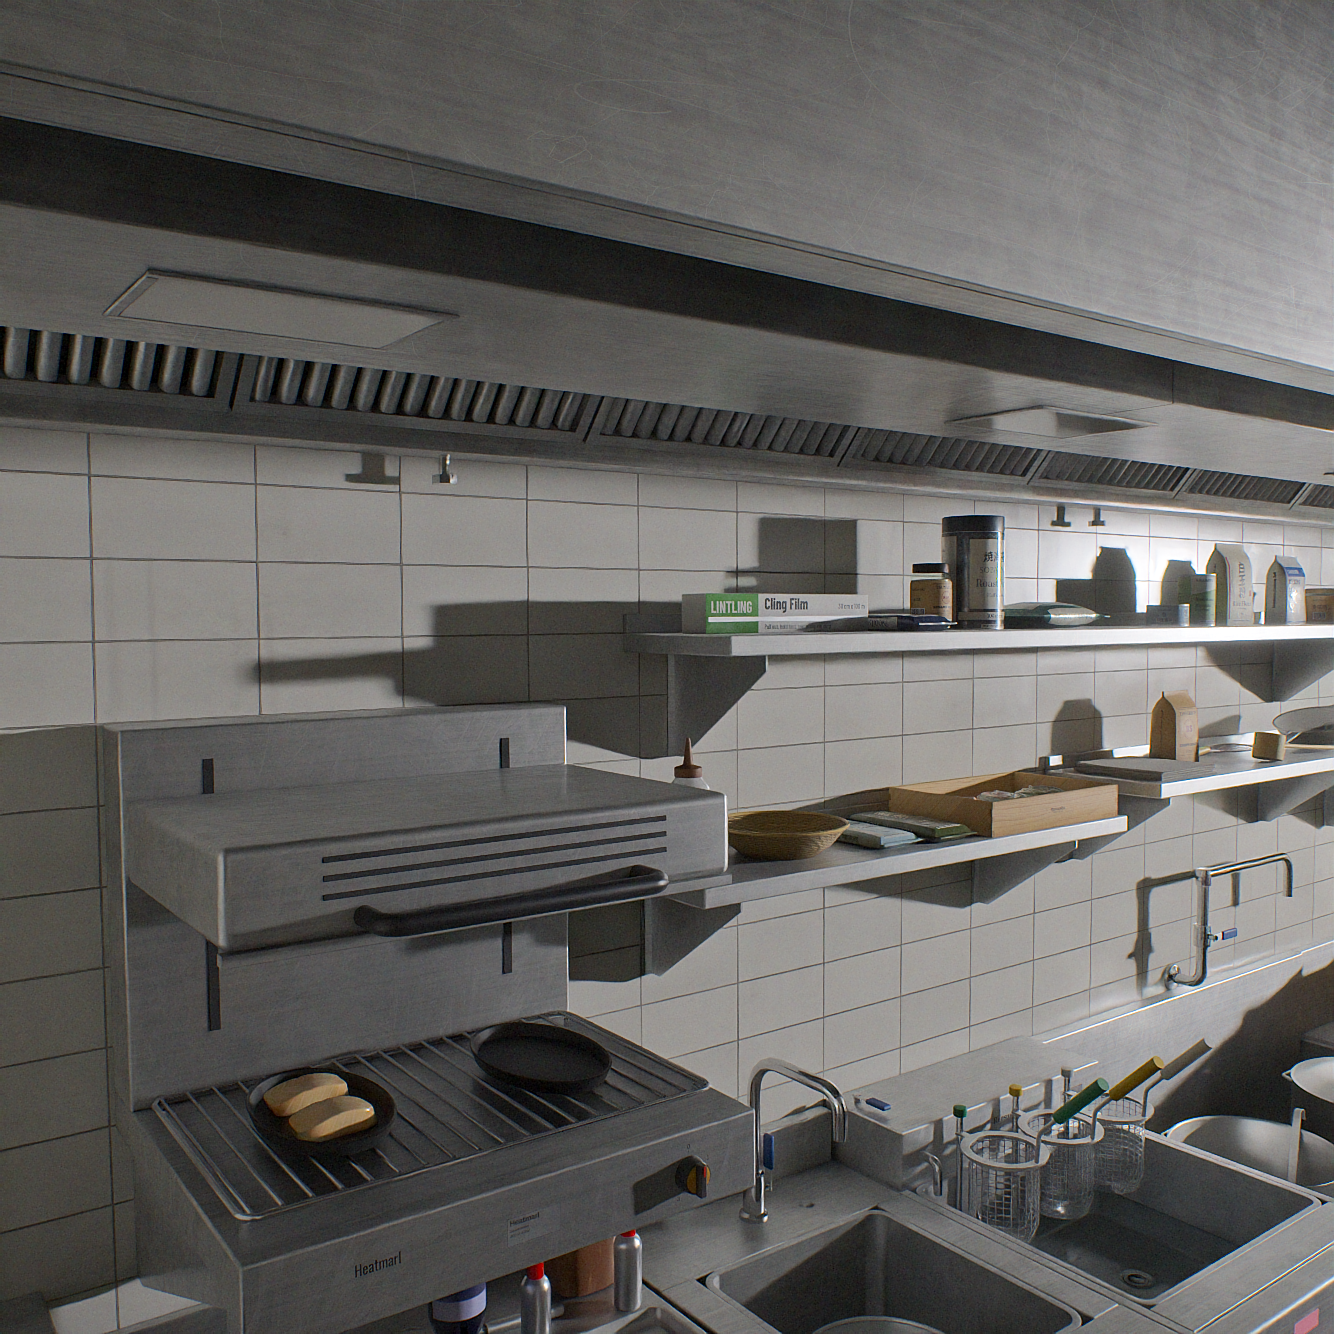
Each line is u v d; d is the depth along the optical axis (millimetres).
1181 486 2629
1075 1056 2419
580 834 1324
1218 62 986
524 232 831
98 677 1477
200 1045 1465
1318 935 3303
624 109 651
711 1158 1397
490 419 1669
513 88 612
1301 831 3224
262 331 935
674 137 671
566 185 632
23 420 1360
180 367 1401
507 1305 1728
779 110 715
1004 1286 1796
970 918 2443
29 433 1422
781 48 714
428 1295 1192
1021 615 2231
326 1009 1557
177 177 697
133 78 507
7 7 479
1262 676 3074
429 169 604
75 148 665
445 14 589
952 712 2388
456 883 1238
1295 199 1065
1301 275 1076
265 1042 1511
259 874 1120
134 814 1363
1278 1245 1880
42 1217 1460
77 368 1346
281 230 734
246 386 1452
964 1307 1859
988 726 2453
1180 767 2445
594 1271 1753
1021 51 841
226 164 713
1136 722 2755
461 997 1669
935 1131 2119
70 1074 1474
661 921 1951
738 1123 1419
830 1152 2194
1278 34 1040
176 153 696
